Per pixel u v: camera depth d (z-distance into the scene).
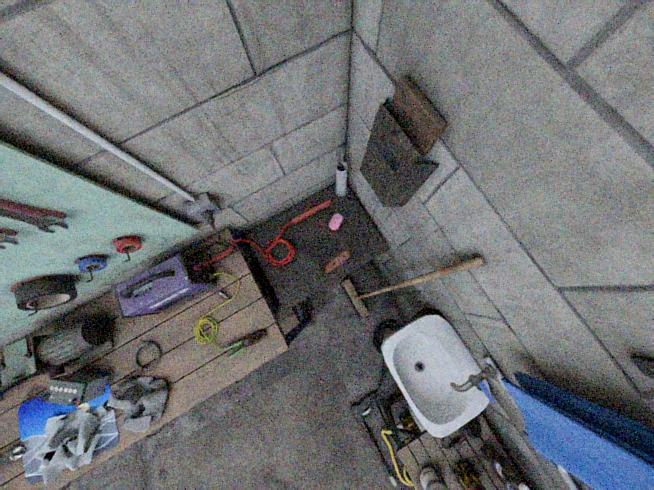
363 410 1.594
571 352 0.454
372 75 0.567
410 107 0.467
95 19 0.329
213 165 0.685
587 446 0.398
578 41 0.232
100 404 0.900
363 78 0.609
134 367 0.929
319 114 0.729
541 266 0.411
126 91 0.420
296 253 1.142
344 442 1.586
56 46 0.332
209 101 0.517
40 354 0.813
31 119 0.386
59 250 0.614
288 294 1.101
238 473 1.563
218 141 0.620
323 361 1.697
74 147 0.455
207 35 0.411
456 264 0.611
